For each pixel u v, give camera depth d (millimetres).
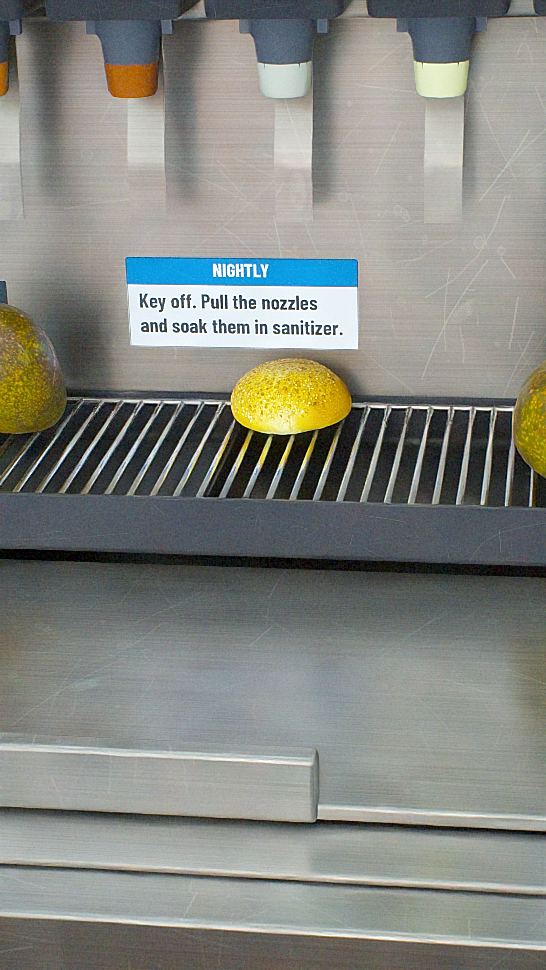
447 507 1032
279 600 1031
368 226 1169
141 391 1229
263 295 1195
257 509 1049
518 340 1182
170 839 829
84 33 1149
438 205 1094
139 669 959
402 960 770
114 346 1223
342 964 775
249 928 776
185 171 1173
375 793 840
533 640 977
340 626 998
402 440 1142
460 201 1091
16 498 1069
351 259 1178
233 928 777
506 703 915
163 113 1105
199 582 1056
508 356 1187
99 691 938
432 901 788
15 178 1125
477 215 1156
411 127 1142
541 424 1016
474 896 790
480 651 967
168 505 1056
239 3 1004
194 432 1232
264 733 894
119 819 845
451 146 1082
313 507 1044
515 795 836
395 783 848
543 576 1350
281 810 831
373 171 1155
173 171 1174
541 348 1182
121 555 1393
